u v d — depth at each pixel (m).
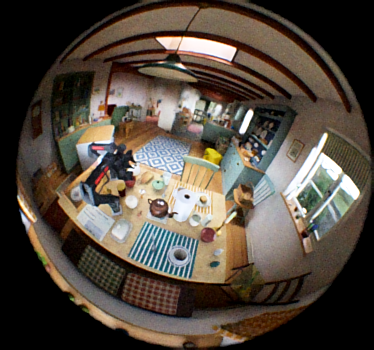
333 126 0.406
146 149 2.847
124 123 2.706
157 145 3.202
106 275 0.371
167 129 4.436
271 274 0.670
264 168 1.708
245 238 1.527
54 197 0.519
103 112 2.112
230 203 2.139
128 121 2.768
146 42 0.738
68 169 1.244
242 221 1.725
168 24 0.350
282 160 1.349
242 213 1.990
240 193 1.591
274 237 0.997
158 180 0.958
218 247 0.660
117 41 0.460
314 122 0.718
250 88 2.128
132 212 0.690
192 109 6.980
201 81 3.332
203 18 0.243
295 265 0.468
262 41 0.342
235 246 1.379
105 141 1.296
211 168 1.299
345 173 0.299
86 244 0.491
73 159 1.349
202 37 0.555
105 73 1.359
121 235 0.488
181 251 0.557
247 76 1.469
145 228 0.632
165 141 3.581
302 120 0.950
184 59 1.506
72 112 1.006
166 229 0.680
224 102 8.649
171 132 4.493
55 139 0.785
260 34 0.252
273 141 1.425
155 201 0.688
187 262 0.515
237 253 1.281
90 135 1.250
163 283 0.516
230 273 1.002
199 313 0.392
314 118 0.707
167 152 3.028
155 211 0.655
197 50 1.030
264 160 1.630
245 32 0.315
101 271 0.375
